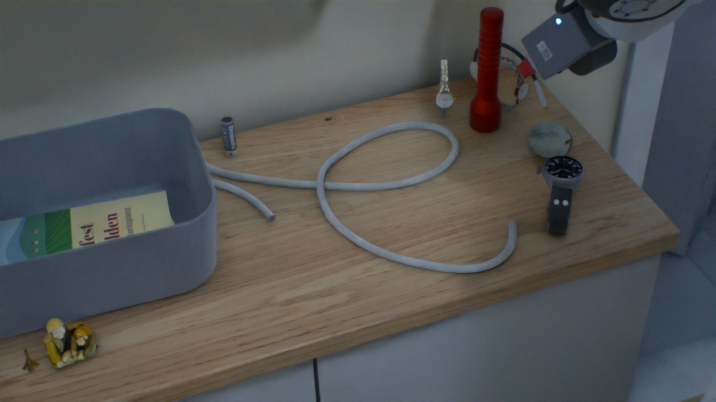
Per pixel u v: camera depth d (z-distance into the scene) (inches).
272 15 45.24
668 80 81.79
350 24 47.01
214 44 45.10
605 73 54.81
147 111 42.64
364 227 42.43
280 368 37.98
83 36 42.62
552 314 42.67
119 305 38.93
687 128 83.24
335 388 40.52
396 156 46.02
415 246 41.44
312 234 42.20
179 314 38.96
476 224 42.35
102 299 38.38
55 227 42.46
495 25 43.63
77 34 42.46
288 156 46.27
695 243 93.23
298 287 39.87
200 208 42.10
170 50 44.49
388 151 46.32
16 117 43.83
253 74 46.80
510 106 48.19
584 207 42.95
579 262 40.51
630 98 55.96
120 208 43.26
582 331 44.23
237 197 44.17
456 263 40.61
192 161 42.29
